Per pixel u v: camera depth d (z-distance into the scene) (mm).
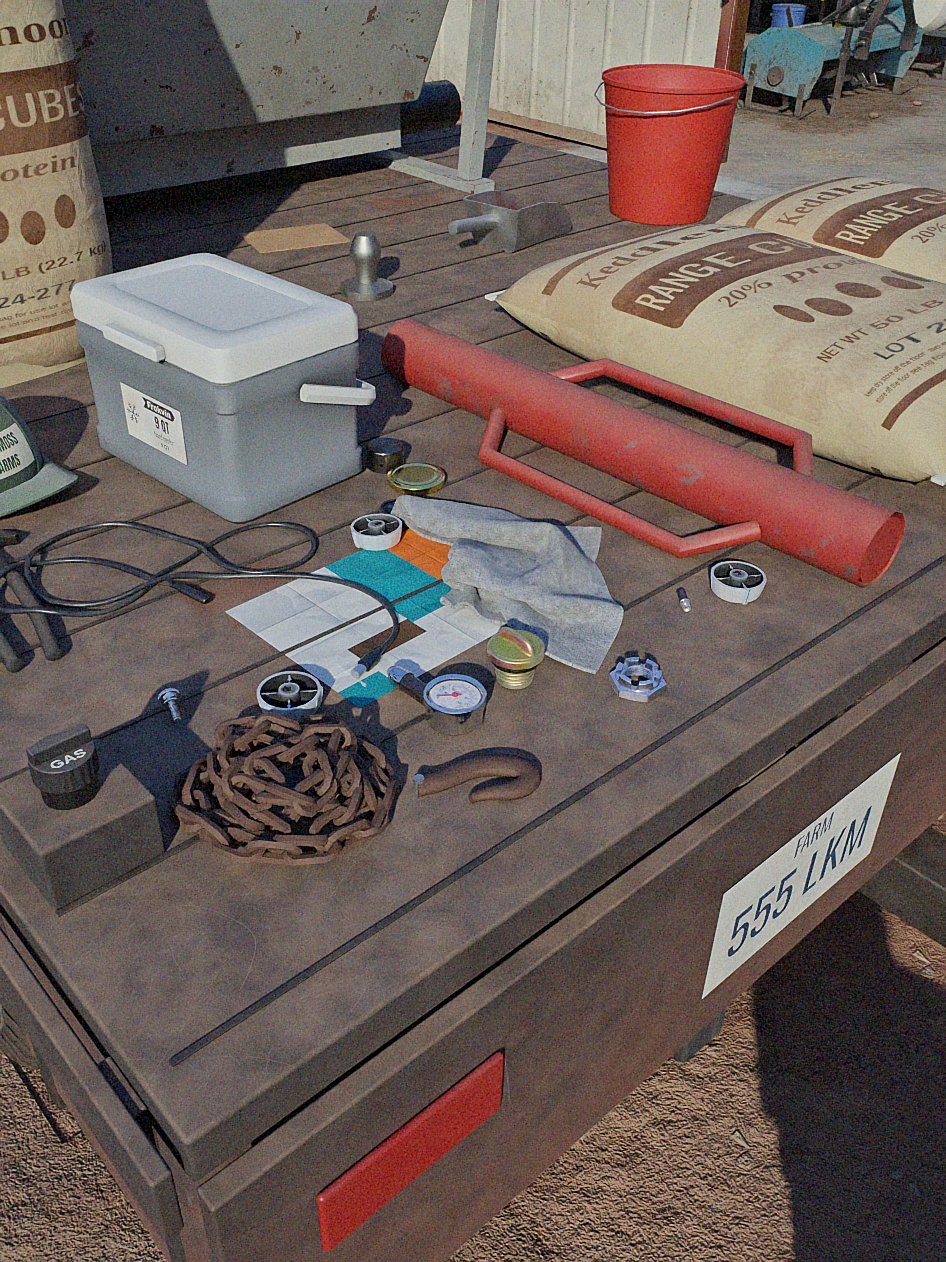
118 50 1929
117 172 2151
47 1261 1569
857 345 1389
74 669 1051
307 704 981
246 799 855
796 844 1106
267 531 1265
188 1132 681
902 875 1466
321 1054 731
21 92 1418
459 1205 940
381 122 2491
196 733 980
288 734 922
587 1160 1707
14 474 1297
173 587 1155
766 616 1145
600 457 1355
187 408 1232
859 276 1573
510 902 831
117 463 1393
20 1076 1805
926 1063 1855
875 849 1299
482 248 2148
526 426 1428
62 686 1030
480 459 1399
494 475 1387
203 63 2044
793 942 1246
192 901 826
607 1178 1685
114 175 2149
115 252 2079
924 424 1296
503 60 7483
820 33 7986
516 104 7544
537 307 1683
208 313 1236
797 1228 1632
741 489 1230
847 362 1369
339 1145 759
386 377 1631
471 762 937
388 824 882
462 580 1118
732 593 1151
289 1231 764
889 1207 1660
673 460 1283
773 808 1026
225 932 803
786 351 1406
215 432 1213
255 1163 713
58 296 1556
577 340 1645
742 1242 1614
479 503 1328
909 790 1286
